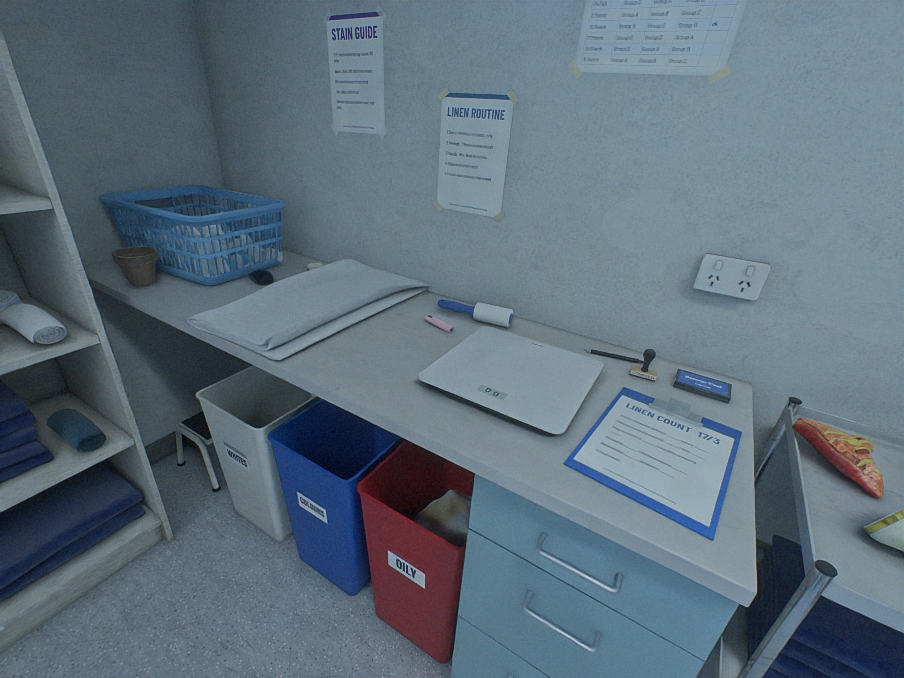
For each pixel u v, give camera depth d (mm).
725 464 765
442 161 1237
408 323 1205
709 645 660
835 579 595
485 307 1213
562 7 955
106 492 1470
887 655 714
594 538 703
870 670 707
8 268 1323
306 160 1515
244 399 1615
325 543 1364
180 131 1613
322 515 1294
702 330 1038
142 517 1515
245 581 1457
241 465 1475
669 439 816
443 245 1340
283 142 1543
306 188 1564
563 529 731
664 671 726
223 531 1619
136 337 1690
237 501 1640
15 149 1022
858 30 745
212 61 1585
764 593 865
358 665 1257
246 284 1393
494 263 1269
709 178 924
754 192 893
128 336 1665
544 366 982
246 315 1147
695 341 1055
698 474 739
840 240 851
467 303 1356
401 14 1150
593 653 801
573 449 781
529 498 712
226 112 1643
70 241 1075
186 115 1614
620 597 718
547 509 734
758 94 838
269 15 1377
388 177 1358
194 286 1354
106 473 1542
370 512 1134
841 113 789
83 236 1458
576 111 1012
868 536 662
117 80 1416
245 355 1032
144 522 1498
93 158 1421
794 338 947
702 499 689
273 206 1438
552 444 790
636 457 767
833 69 775
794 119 824
